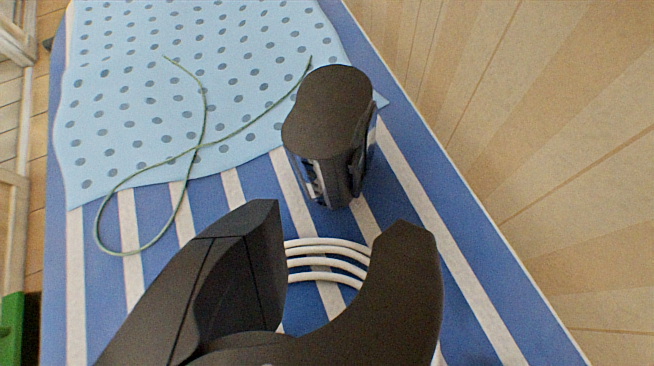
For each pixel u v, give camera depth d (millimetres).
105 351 73
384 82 306
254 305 129
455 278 222
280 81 319
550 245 248
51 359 226
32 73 1702
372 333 75
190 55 349
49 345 231
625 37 143
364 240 241
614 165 171
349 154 180
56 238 268
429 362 71
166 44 361
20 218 1271
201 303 89
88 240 264
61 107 333
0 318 1028
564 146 198
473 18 231
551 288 268
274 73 324
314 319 220
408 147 272
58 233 270
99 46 371
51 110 336
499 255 226
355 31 341
